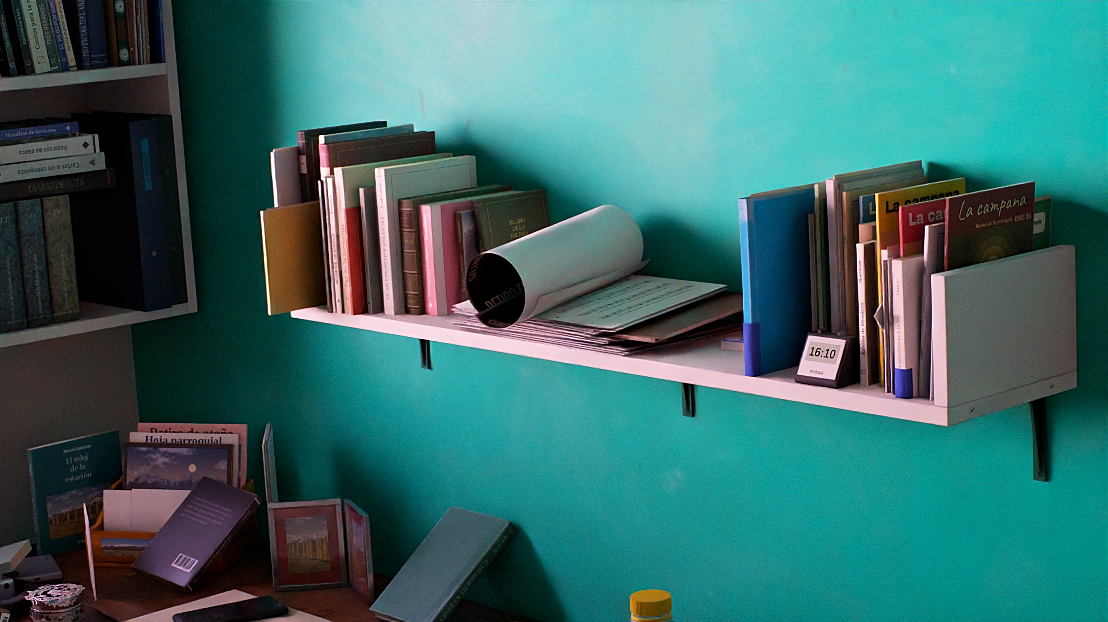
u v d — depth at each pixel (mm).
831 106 2657
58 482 3682
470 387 3272
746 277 2488
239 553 3590
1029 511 2531
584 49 2969
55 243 3576
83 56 3586
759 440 2838
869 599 2739
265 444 3412
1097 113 2376
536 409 3165
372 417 3472
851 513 2739
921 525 2656
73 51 3603
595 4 2939
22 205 3531
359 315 3059
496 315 2769
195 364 3843
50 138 3560
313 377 3577
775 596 2862
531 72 3057
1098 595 2477
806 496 2792
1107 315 2408
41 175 3543
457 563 3220
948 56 2514
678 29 2830
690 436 2934
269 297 3090
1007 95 2461
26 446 3872
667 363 2610
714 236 2841
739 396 2853
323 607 3319
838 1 2623
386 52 3296
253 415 3730
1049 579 2525
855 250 2474
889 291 2351
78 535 3718
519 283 2847
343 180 3028
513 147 3111
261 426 3716
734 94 2774
